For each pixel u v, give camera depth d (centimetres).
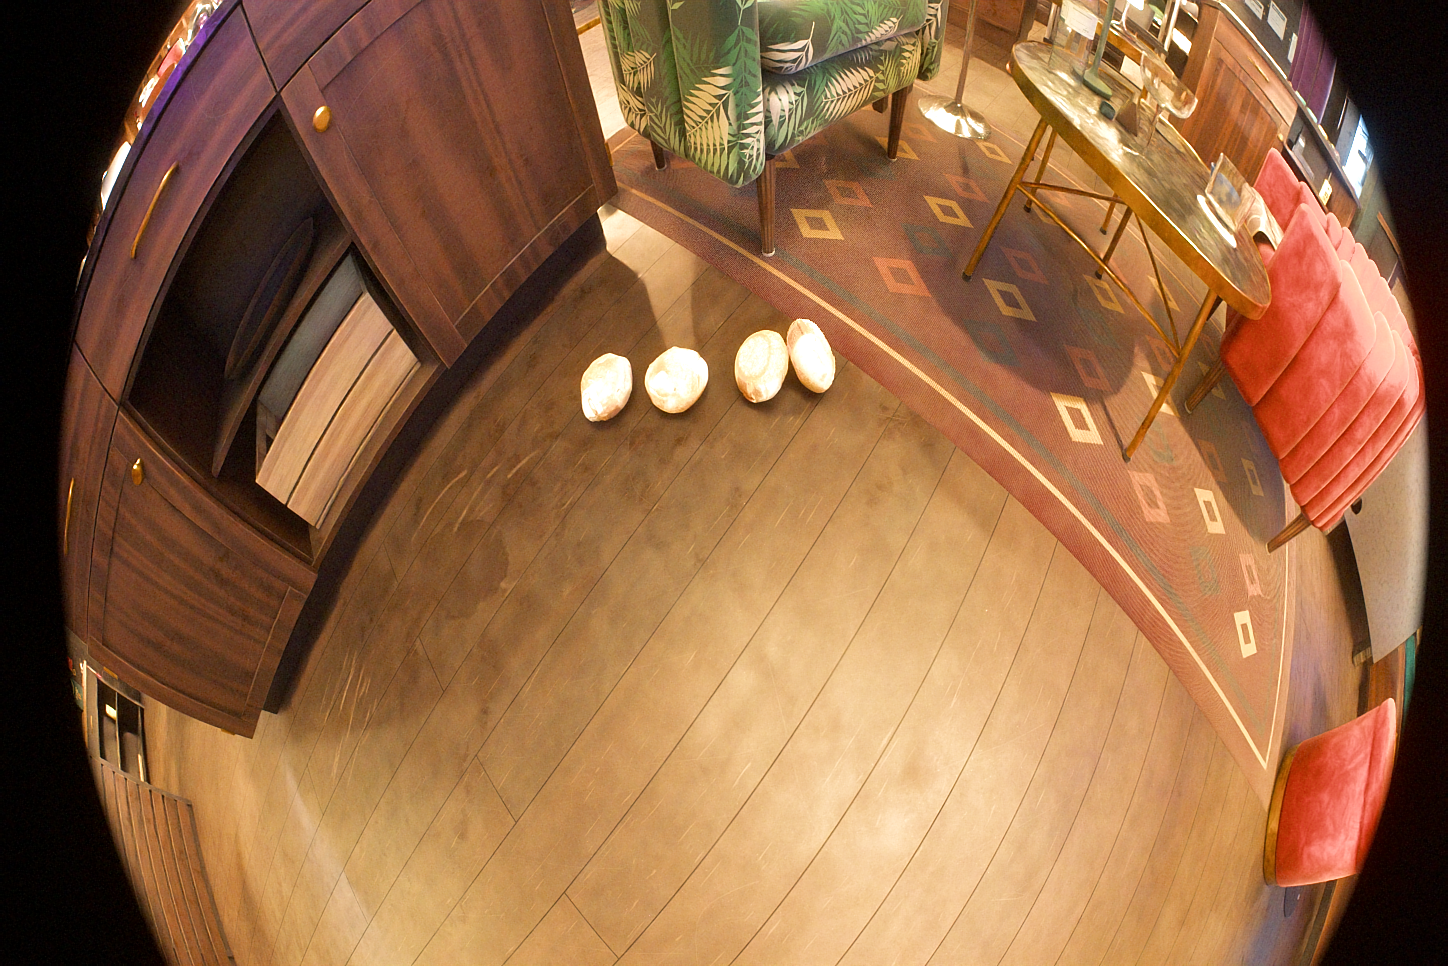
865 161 99.6
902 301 80.7
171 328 23.3
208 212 18.5
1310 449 27.5
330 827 50.2
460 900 48.1
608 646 62.7
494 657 63.0
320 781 53.8
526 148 64.5
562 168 73.4
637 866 51.1
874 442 70.8
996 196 93.5
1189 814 38.9
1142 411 68.0
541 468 74.7
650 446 74.1
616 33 56.8
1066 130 37.2
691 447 73.3
